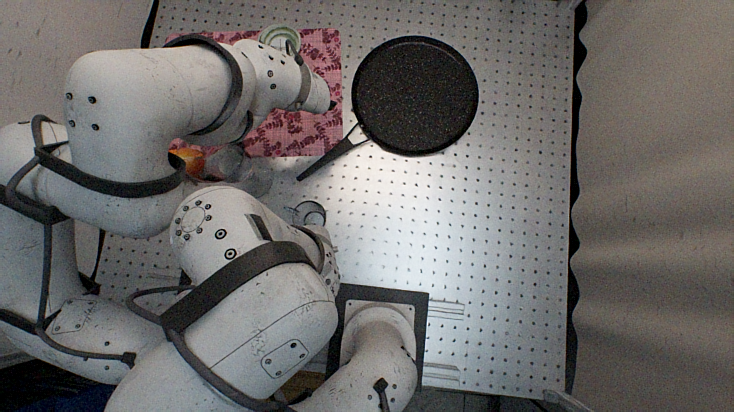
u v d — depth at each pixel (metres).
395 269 0.696
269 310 0.210
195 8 0.775
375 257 0.688
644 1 0.585
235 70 0.344
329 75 0.746
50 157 0.271
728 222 0.399
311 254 0.374
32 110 0.553
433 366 0.632
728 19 0.426
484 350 0.659
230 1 0.777
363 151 0.721
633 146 0.556
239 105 0.378
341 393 0.357
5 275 0.338
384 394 0.337
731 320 0.388
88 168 0.267
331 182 0.712
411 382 0.364
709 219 0.420
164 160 0.303
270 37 0.749
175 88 0.283
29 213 0.295
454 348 0.660
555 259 0.685
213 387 0.204
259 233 0.242
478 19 0.767
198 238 0.236
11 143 0.290
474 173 0.713
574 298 0.806
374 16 0.769
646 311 0.507
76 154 0.263
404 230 0.696
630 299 0.541
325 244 0.513
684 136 0.466
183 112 0.294
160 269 0.656
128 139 0.260
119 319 0.381
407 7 0.772
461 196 0.706
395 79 0.741
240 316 0.210
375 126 0.725
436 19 0.767
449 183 0.710
